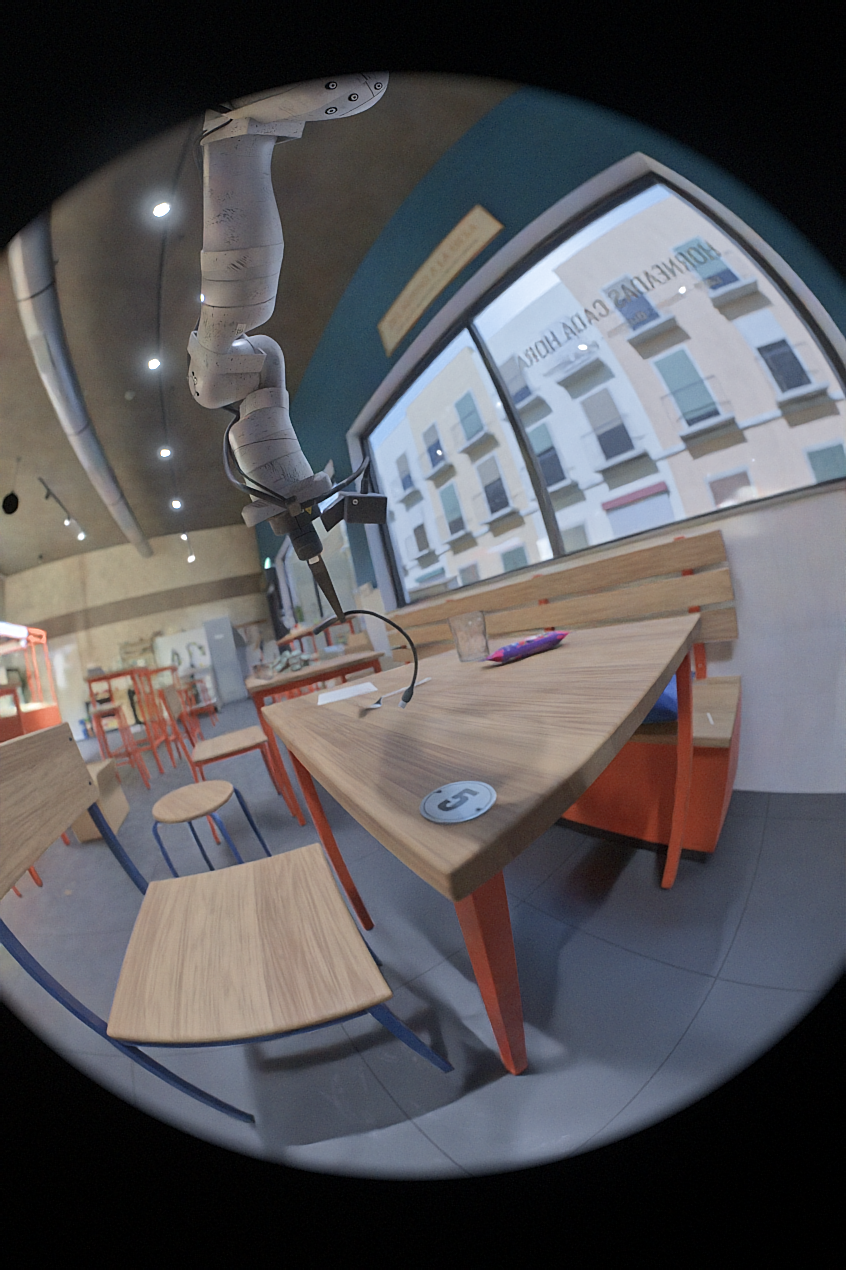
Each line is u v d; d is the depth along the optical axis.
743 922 0.270
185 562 6.577
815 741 0.454
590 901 0.606
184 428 3.340
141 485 4.087
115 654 5.491
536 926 0.589
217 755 1.312
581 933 0.511
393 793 0.216
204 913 0.339
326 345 2.604
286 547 5.379
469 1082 0.182
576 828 0.927
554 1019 0.293
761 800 0.579
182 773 2.316
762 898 0.287
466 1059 0.243
